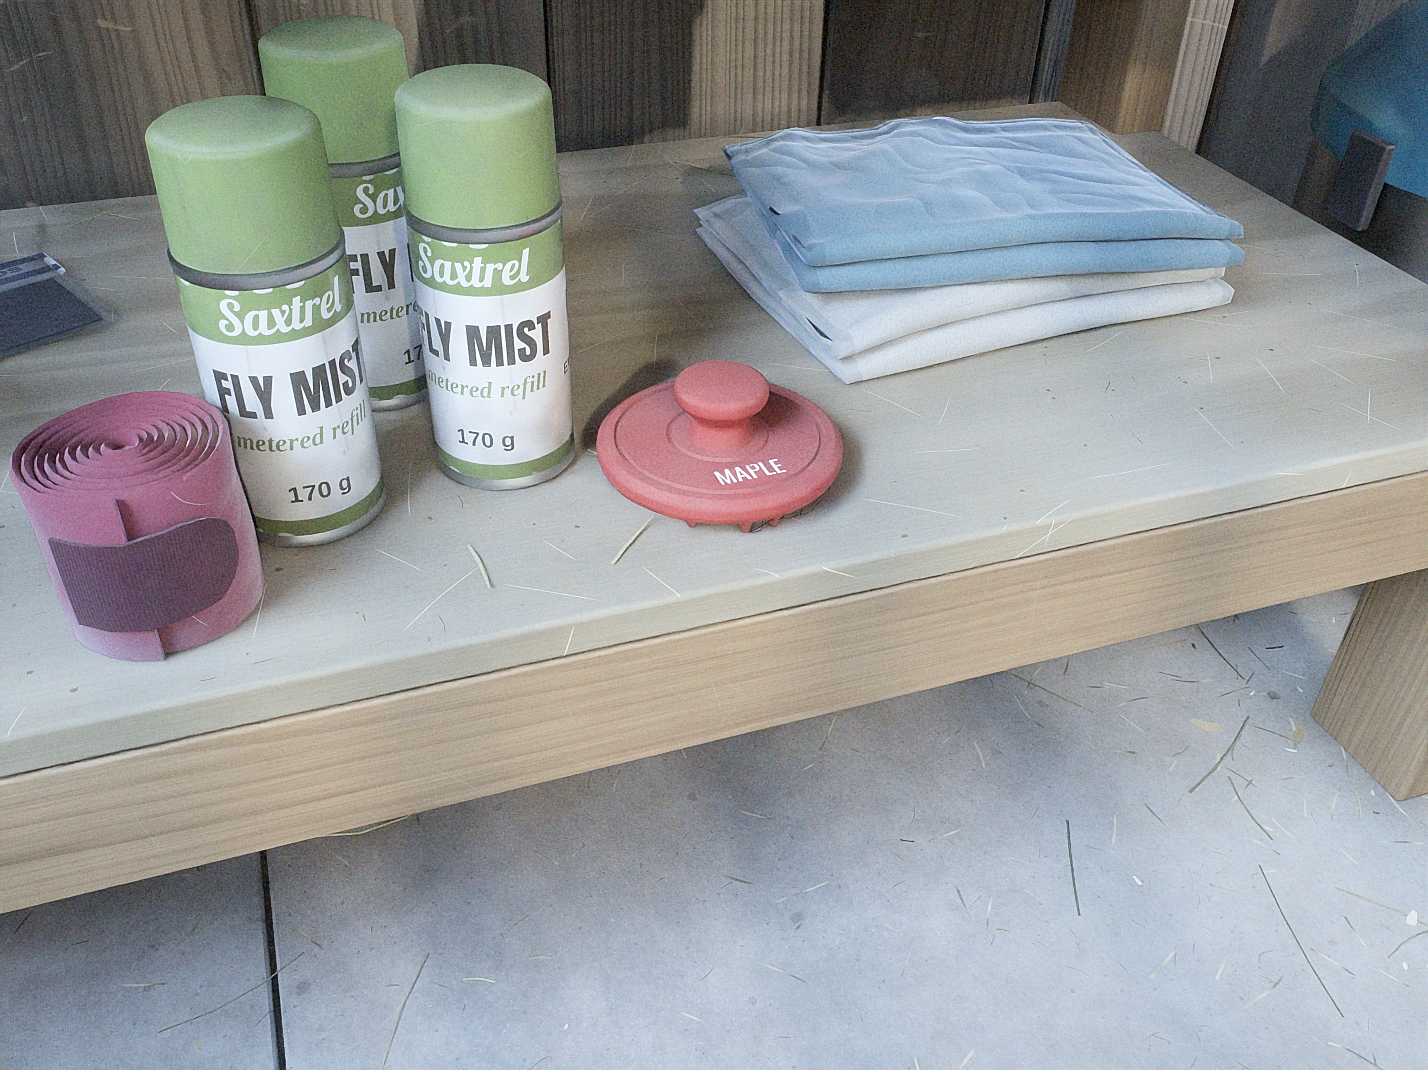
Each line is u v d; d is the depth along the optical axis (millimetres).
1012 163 721
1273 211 849
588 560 534
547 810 800
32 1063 658
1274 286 758
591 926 732
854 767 834
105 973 701
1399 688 798
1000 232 645
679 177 875
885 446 609
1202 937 735
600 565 532
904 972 712
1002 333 675
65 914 731
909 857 777
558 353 550
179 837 502
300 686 478
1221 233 672
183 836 502
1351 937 737
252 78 825
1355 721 839
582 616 507
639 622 517
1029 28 992
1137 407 643
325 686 482
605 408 632
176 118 457
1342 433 628
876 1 937
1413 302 745
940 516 565
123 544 444
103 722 458
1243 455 610
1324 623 961
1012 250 655
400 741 511
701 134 952
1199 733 866
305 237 466
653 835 786
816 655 565
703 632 533
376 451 547
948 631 585
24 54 775
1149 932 737
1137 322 717
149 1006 686
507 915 737
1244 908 752
